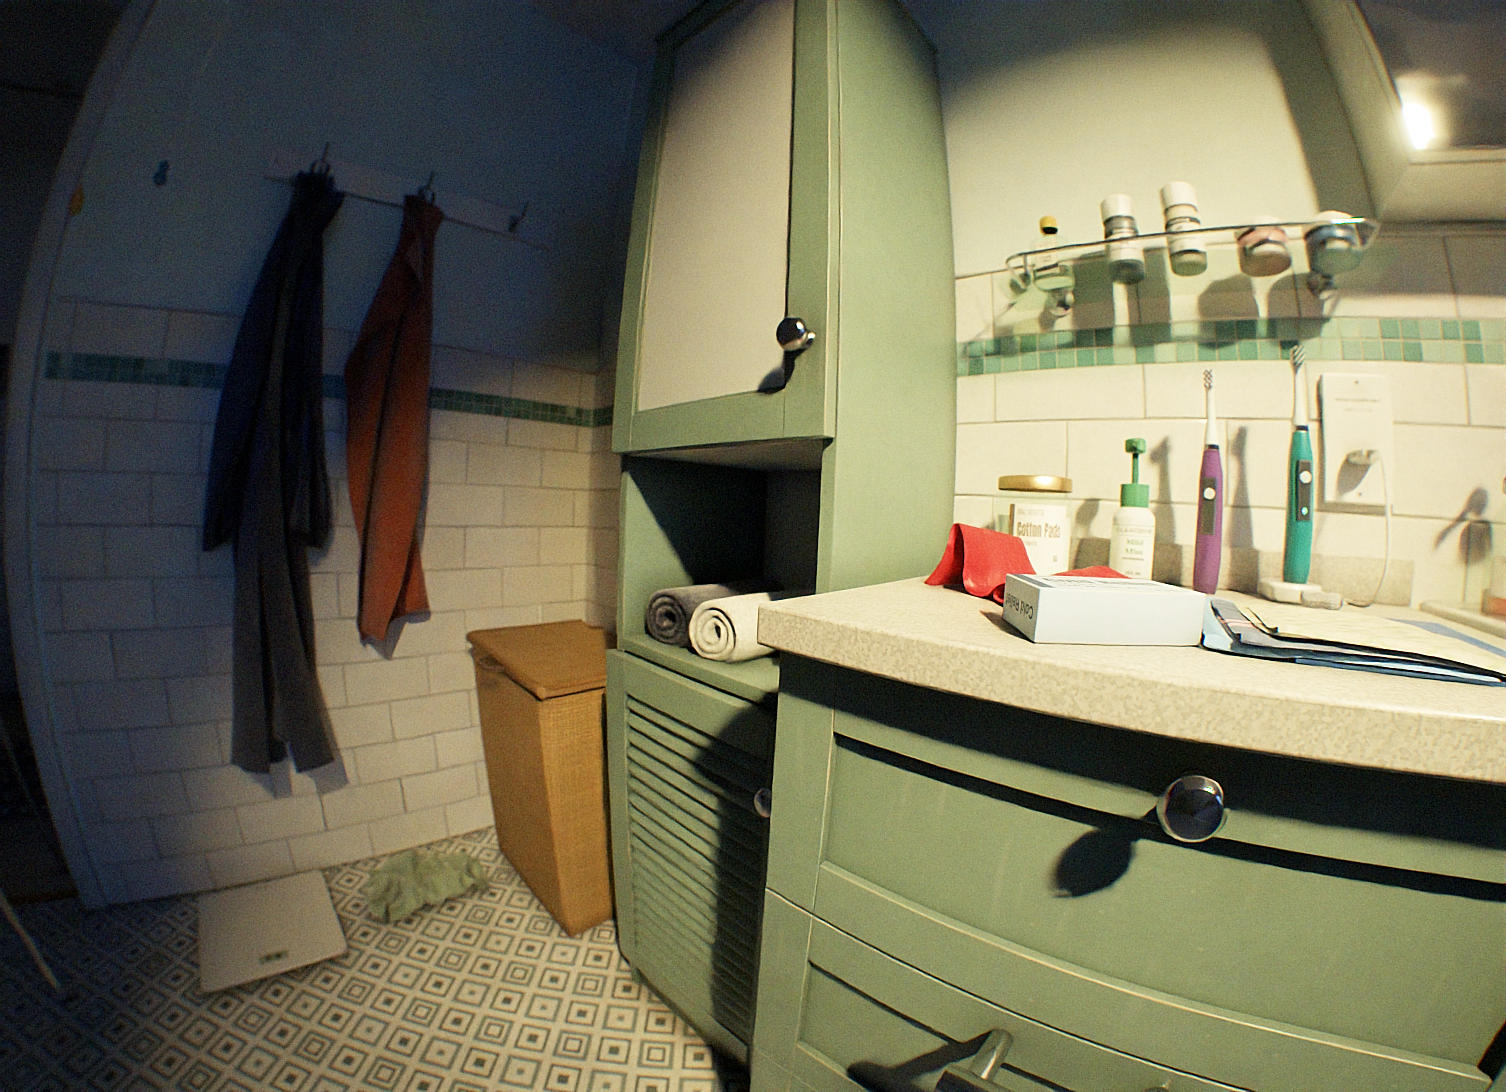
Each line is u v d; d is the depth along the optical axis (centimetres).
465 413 114.1
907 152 58.8
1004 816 26.1
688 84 63.8
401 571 94.6
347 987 59.0
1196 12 39.8
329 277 86.8
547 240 123.5
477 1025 60.2
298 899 73.1
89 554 54.4
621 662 70.6
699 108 61.8
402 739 105.0
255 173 69.5
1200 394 48.8
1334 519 38.2
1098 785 22.0
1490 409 24.2
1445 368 27.7
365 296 93.6
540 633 115.1
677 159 64.8
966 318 69.6
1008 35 60.0
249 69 61.1
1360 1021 10.3
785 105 51.0
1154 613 23.6
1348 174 32.2
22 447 42.7
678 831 63.3
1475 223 22.4
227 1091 31.0
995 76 62.8
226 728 74.8
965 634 27.4
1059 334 60.6
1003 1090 18.7
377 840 98.1
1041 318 62.1
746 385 55.2
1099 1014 19.7
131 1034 30.0
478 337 115.0
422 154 96.3
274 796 81.1
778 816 36.8
